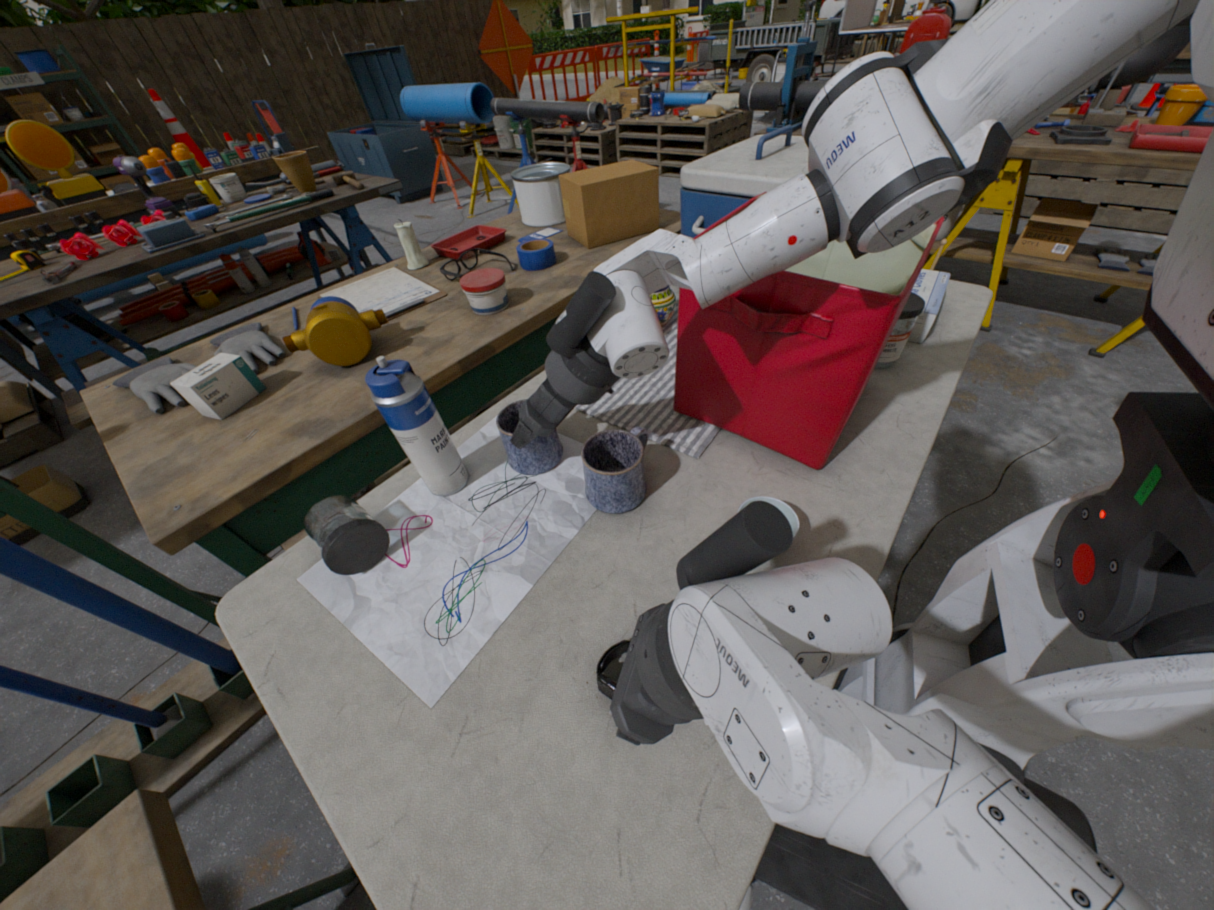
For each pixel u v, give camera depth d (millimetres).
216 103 5203
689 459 685
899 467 639
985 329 2177
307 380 833
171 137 5036
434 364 835
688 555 309
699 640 222
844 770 158
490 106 3840
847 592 242
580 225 1178
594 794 396
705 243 405
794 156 891
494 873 363
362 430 746
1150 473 246
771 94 2186
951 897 138
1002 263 2091
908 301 742
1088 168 2834
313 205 1919
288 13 5355
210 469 671
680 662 242
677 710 303
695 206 925
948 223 2226
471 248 1206
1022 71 273
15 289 1460
